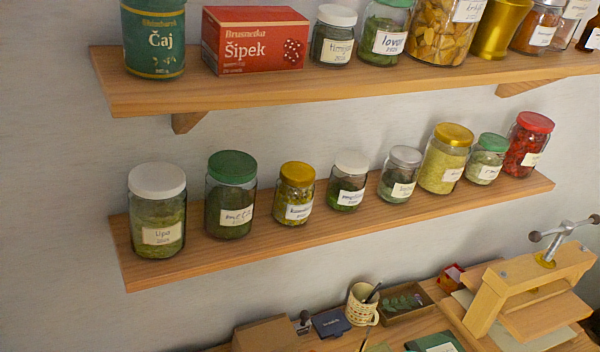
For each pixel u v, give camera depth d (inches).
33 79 26.86
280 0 30.57
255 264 44.54
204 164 35.25
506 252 67.22
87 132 29.95
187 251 32.42
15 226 31.50
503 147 42.34
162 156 33.28
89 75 28.04
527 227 65.54
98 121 29.85
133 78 24.71
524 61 36.45
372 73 30.34
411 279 59.74
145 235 29.86
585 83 51.50
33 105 27.65
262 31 26.05
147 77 24.67
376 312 50.56
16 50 25.69
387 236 51.81
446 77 31.66
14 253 32.62
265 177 38.72
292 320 52.93
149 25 23.17
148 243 30.21
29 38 25.63
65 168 30.69
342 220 37.57
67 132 29.40
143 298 40.51
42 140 29.02
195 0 28.24
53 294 36.06
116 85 23.83
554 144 55.99
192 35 29.33
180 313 43.75
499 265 49.60
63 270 35.20
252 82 26.61
